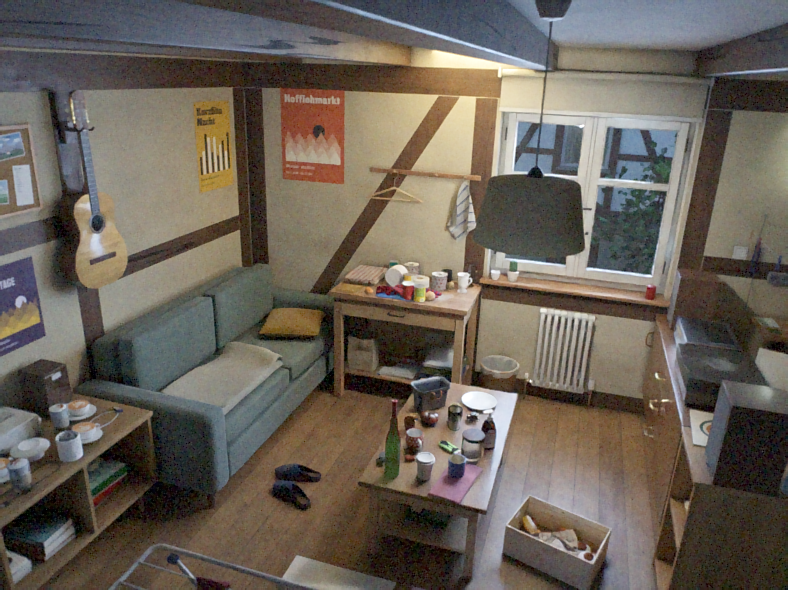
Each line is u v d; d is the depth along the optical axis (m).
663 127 3.778
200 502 3.288
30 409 2.907
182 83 3.780
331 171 4.445
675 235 3.966
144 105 3.488
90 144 3.147
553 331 4.189
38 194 2.867
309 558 2.936
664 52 3.564
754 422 2.196
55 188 2.973
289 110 4.392
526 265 4.326
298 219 4.654
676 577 2.499
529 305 4.315
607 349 4.244
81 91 3.042
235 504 3.285
